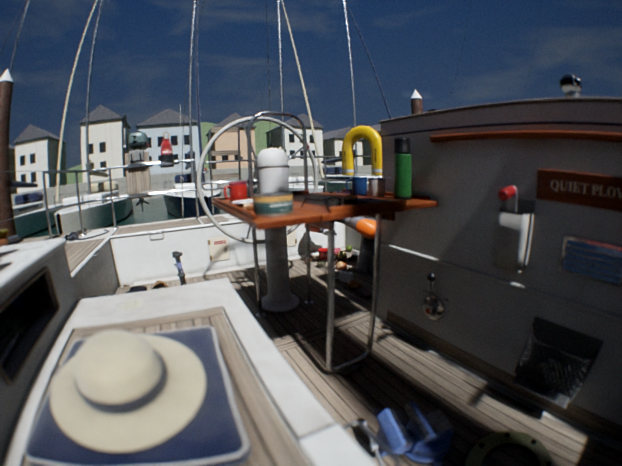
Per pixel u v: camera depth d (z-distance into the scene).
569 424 0.402
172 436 0.286
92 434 0.242
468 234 0.915
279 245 1.594
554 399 0.478
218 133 1.569
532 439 0.430
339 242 2.977
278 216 0.752
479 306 0.875
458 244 0.963
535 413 0.536
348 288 1.879
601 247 0.423
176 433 0.293
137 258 2.068
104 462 0.210
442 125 0.952
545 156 0.585
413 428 0.589
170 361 0.452
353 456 0.298
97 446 0.226
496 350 0.786
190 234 2.253
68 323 0.627
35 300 0.669
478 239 0.874
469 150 0.861
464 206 0.920
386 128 1.249
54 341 0.521
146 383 0.343
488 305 0.836
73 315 0.679
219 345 0.614
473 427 0.603
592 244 0.454
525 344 0.670
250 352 0.587
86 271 1.270
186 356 0.478
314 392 0.926
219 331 0.676
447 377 0.890
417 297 1.190
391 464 0.554
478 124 0.801
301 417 0.390
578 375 0.438
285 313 1.585
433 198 1.059
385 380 0.950
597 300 0.427
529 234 0.658
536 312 0.643
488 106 0.743
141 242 2.067
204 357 0.489
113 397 0.298
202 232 2.298
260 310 1.556
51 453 0.181
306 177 1.553
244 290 1.933
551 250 0.598
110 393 0.298
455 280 0.985
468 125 0.842
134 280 2.077
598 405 0.321
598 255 0.431
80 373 0.302
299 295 1.827
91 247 1.573
